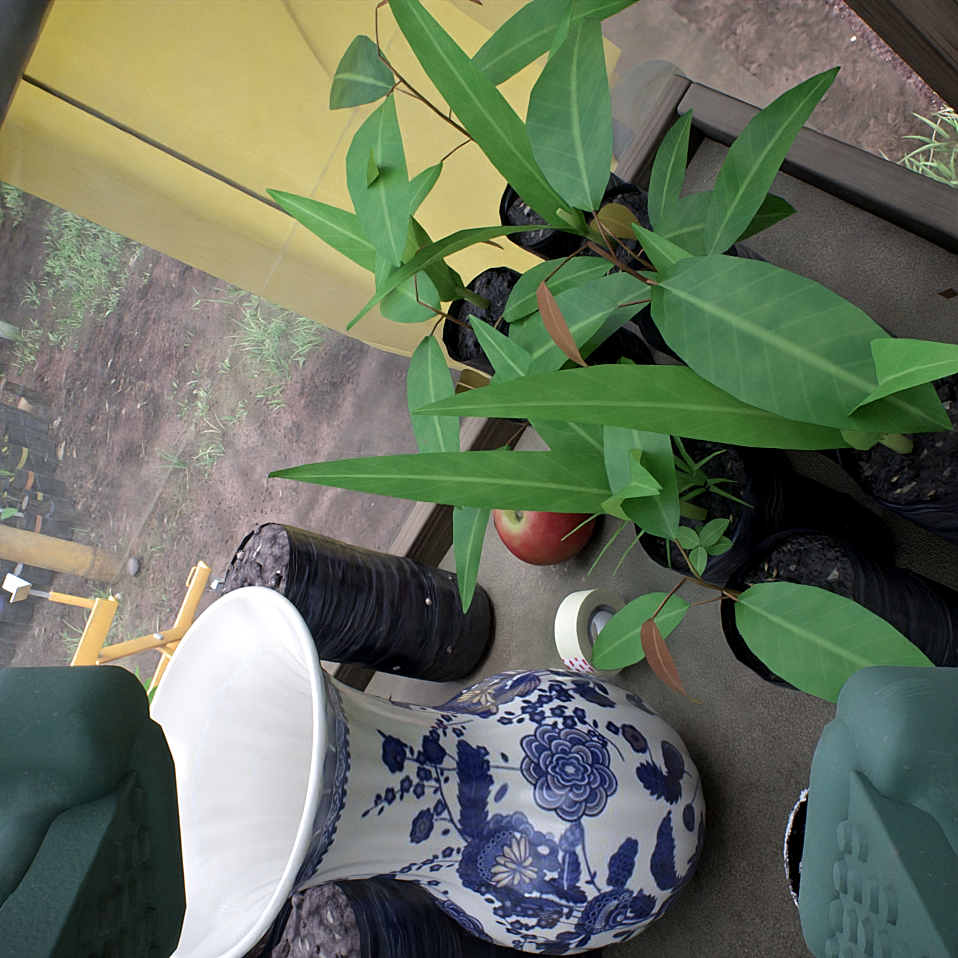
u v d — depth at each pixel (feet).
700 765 2.132
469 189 5.736
